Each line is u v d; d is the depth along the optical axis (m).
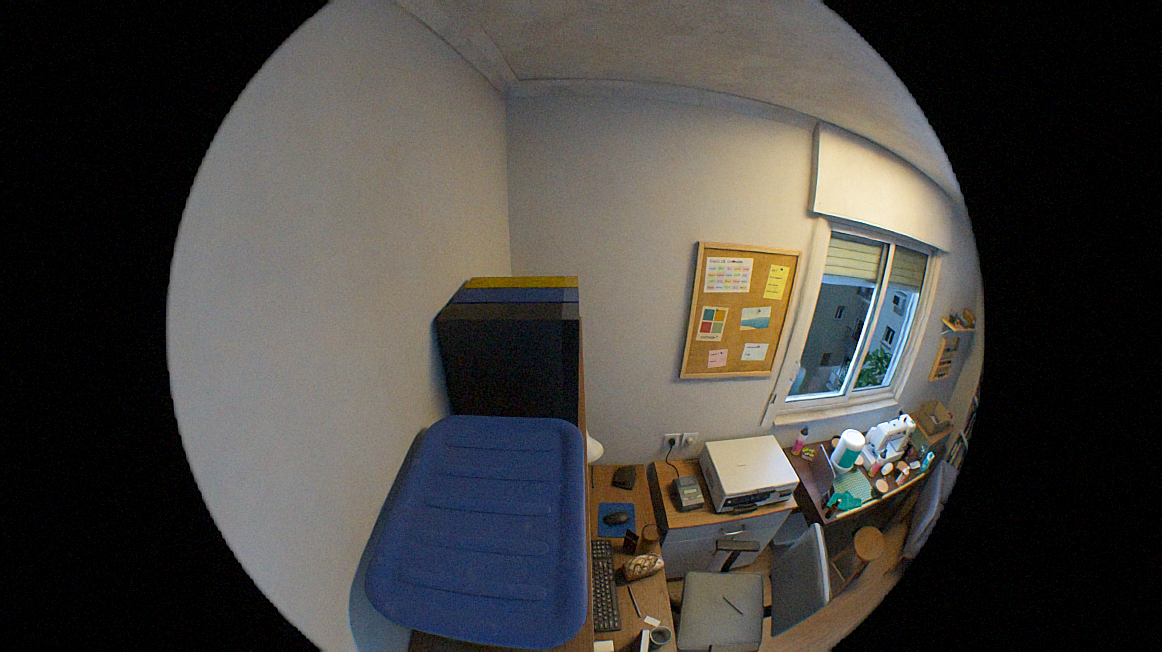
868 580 1.268
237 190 0.146
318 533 0.228
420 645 0.316
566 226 1.256
